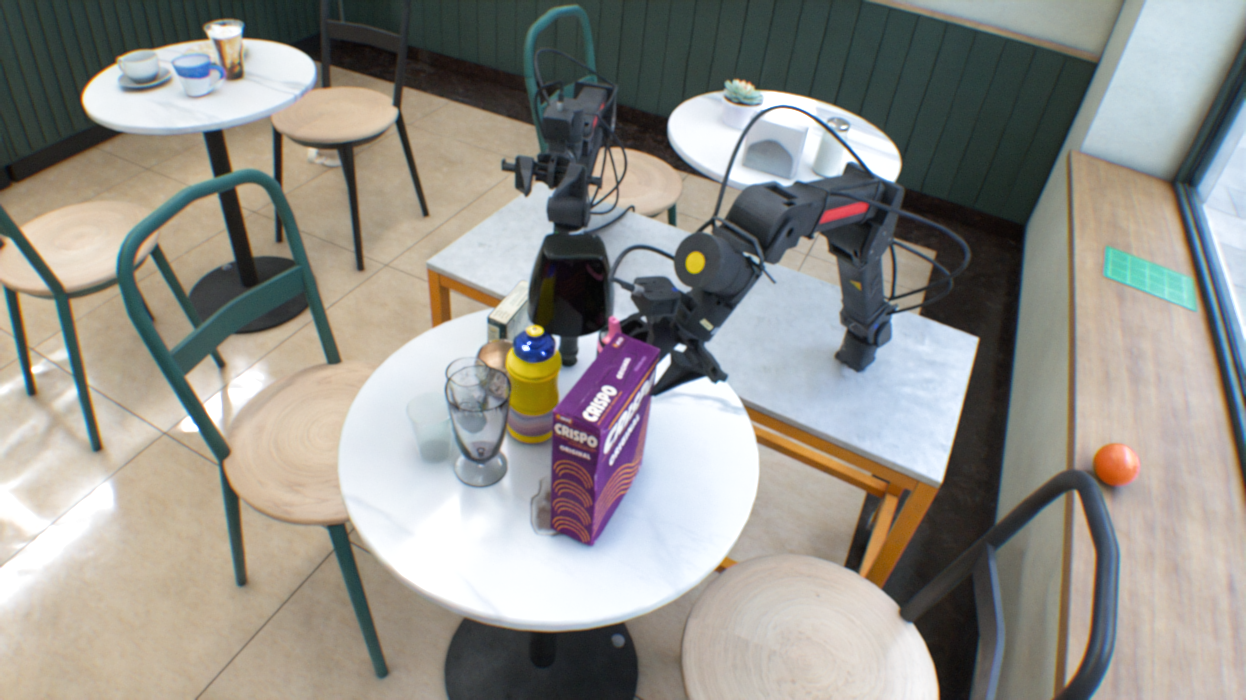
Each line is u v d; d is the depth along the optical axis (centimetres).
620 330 97.7
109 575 159.2
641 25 330.3
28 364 191.2
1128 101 228.2
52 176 283.8
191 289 237.6
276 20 365.3
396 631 157.6
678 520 98.6
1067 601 110.7
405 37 236.6
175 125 171.0
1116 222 206.9
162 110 176.6
